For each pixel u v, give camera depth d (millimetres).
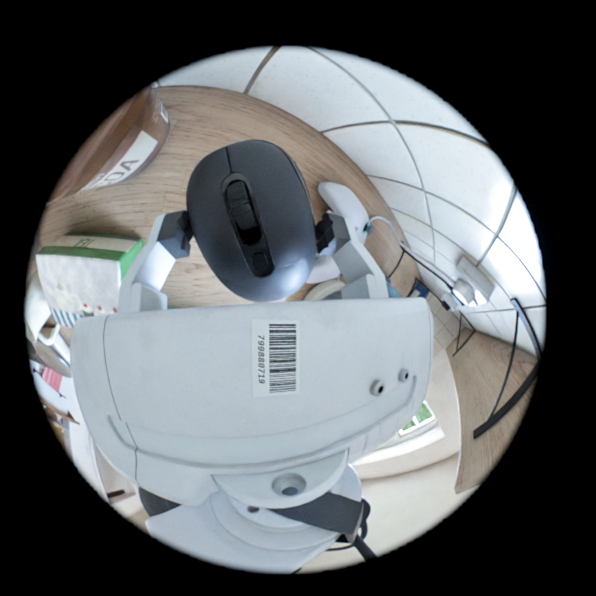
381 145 66
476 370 143
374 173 130
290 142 99
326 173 141
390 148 62
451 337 541
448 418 408
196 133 56
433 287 544
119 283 72
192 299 194
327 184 130
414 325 53
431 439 472
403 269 428
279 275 65
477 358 168
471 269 103
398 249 328
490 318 114
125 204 67
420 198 106
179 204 106
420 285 636
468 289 119
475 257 83
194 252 152
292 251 58
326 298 272
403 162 69
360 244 61
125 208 70
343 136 82
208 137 66
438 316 636
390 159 79
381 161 93
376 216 215
